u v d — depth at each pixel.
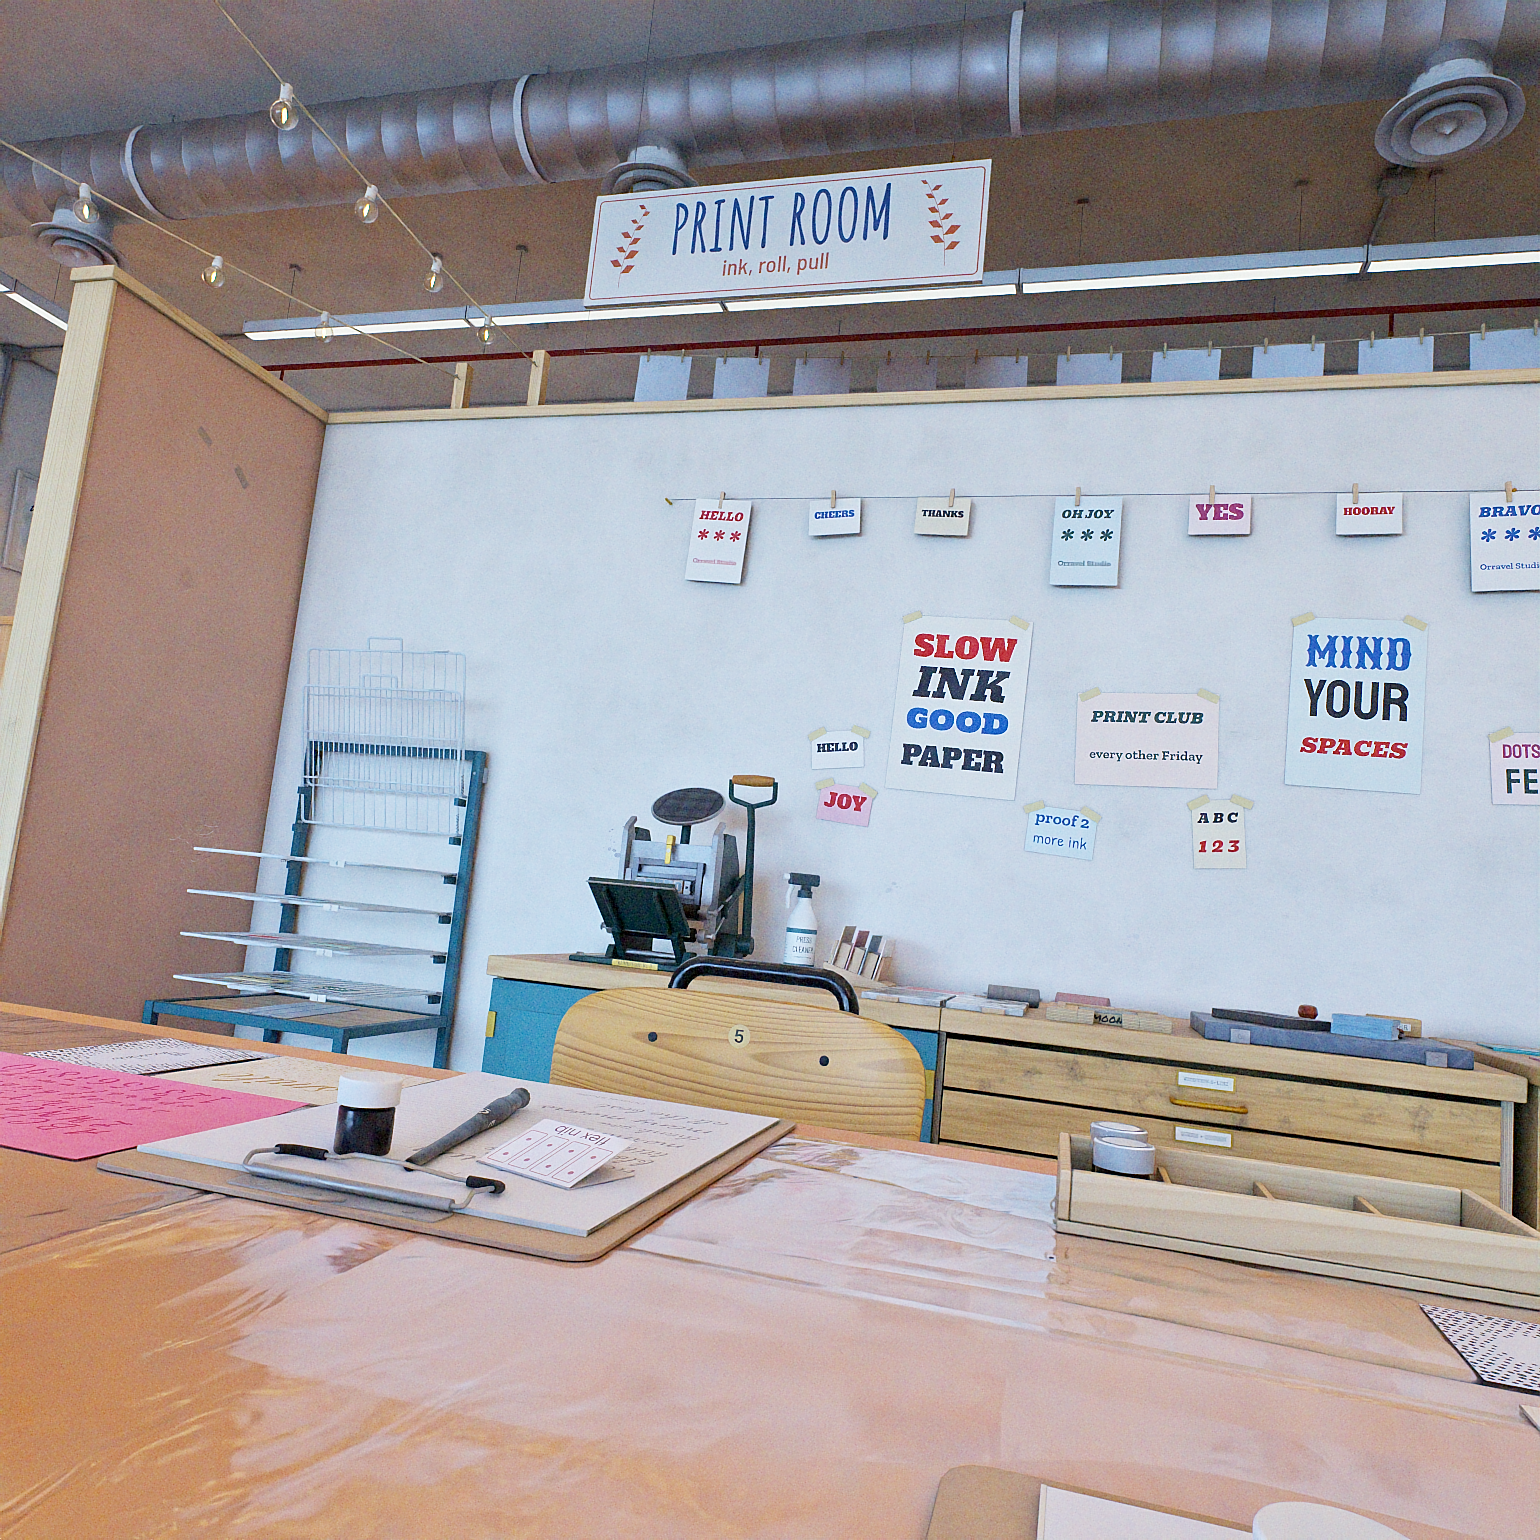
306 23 3.789
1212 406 2.579
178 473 2.763
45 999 2.495
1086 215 4.393
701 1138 0.663
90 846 2.584
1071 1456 0.314
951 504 2.678
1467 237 4.302
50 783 2.476
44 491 2.512
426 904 2.950
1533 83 3.056
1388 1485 0.315
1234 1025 1.884
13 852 2.394
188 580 2.812
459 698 2.861
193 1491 0.255
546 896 2.859
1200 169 4.072
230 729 2.977
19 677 2.453
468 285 5.354
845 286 2.932
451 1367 0.332
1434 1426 0.360
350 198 4.085
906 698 2.674
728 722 2.792
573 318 4.887
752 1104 1.102
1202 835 2.449
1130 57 3.166
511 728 2.956
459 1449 0.285
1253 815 2.430
